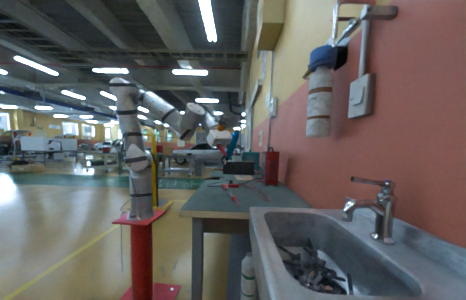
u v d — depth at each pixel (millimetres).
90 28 5452
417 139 378
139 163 928
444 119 330
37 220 2308
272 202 889
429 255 340
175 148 22988
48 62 6463
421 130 370
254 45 4274
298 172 1076
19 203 2921
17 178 4877
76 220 2341
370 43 521
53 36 5102
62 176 5349
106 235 1979
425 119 363
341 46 631
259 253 354
